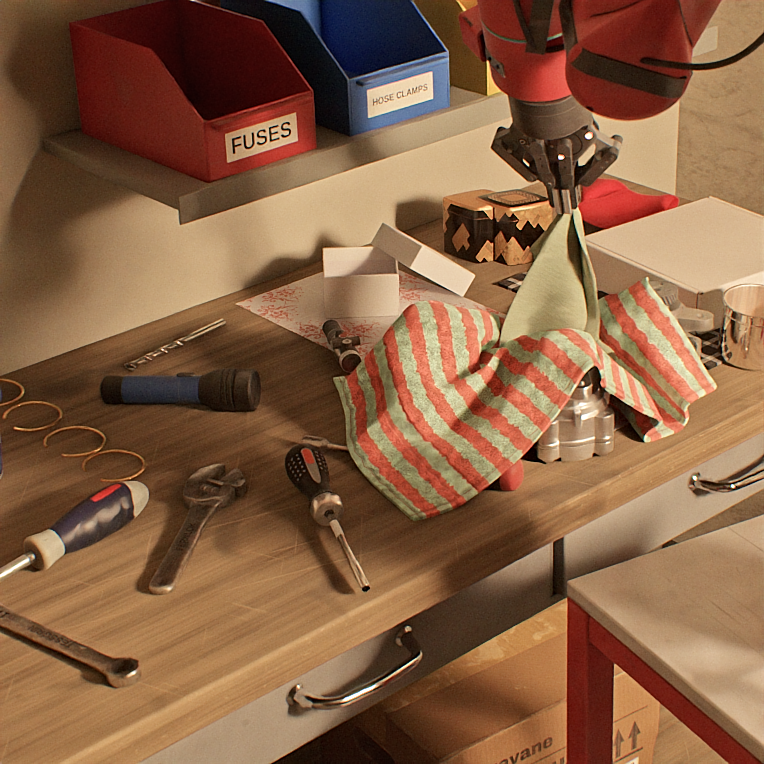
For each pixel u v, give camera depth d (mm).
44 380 1955
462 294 2114
